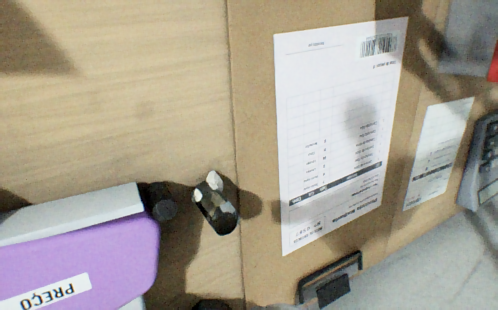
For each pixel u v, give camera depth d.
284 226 0.265
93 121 0.161
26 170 0.154
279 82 0.207
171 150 0.190
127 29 0.154
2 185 0.151
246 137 0.211
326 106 0.238
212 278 0.250
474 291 0.364
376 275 0.398
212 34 0.177
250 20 0.181
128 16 0.152
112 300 0.164
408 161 0.343
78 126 0.158
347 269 0.343
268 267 0.277
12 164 0.150
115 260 0.156
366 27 0.229
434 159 0.370
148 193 0.177
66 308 0.152
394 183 0.337
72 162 0.163
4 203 0.154
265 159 0.227
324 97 0.233
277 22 0.191
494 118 0.393
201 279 0.244
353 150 0.276
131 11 0.152
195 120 0.191
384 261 0.419
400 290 0.374
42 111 0.148
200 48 0.176
